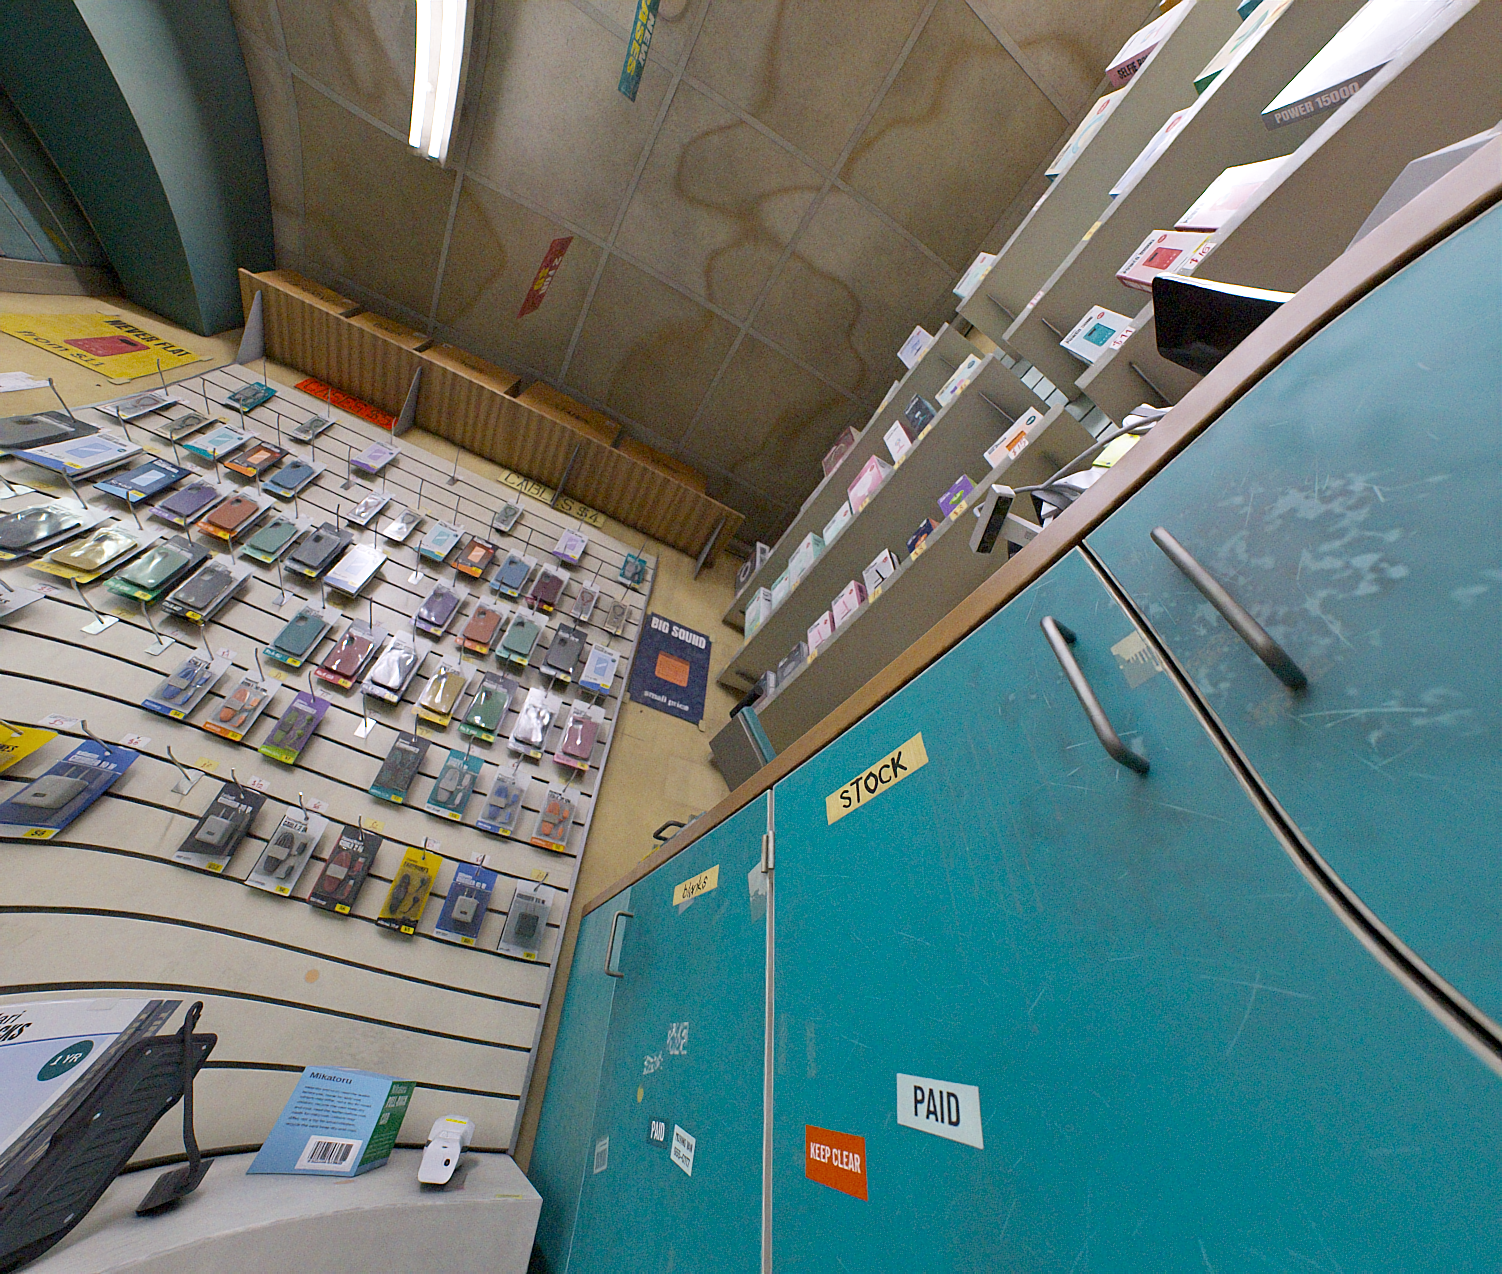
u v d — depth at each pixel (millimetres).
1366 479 176
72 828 686
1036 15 1153
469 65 1270
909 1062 262
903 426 1366
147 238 1304
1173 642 233
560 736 1327
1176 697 222
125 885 678
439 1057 758
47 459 955
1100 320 761
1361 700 156
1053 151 1352
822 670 1228
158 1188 468
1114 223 794
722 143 1419
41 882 644
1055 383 1021
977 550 611
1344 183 518
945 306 1734
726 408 2066
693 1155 384
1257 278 585
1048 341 961
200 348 1465
